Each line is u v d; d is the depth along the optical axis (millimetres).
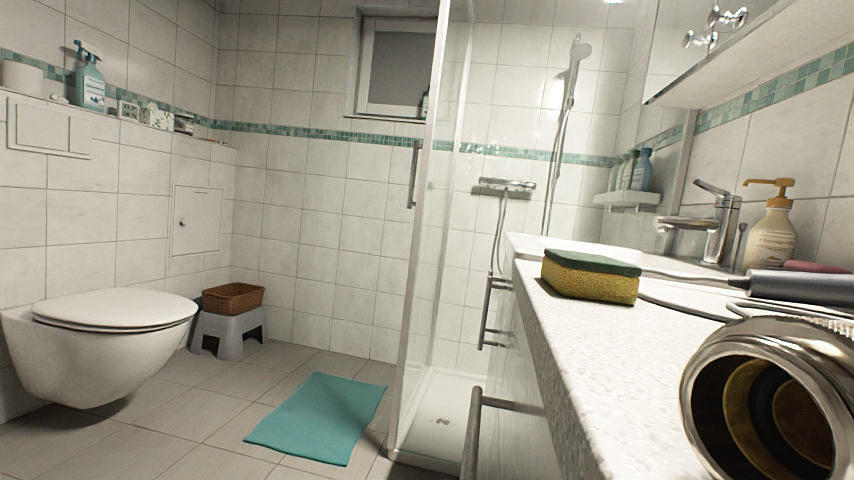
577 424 121
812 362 71
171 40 1905
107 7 1592
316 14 2082
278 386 1762
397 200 2084
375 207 2110
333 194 2150
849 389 68
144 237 1712
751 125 834
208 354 1993
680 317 286
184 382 1689
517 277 443
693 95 976
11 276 1252
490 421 701
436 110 1233
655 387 149
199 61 2092
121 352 1177
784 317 82
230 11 2174
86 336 1144
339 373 1974
